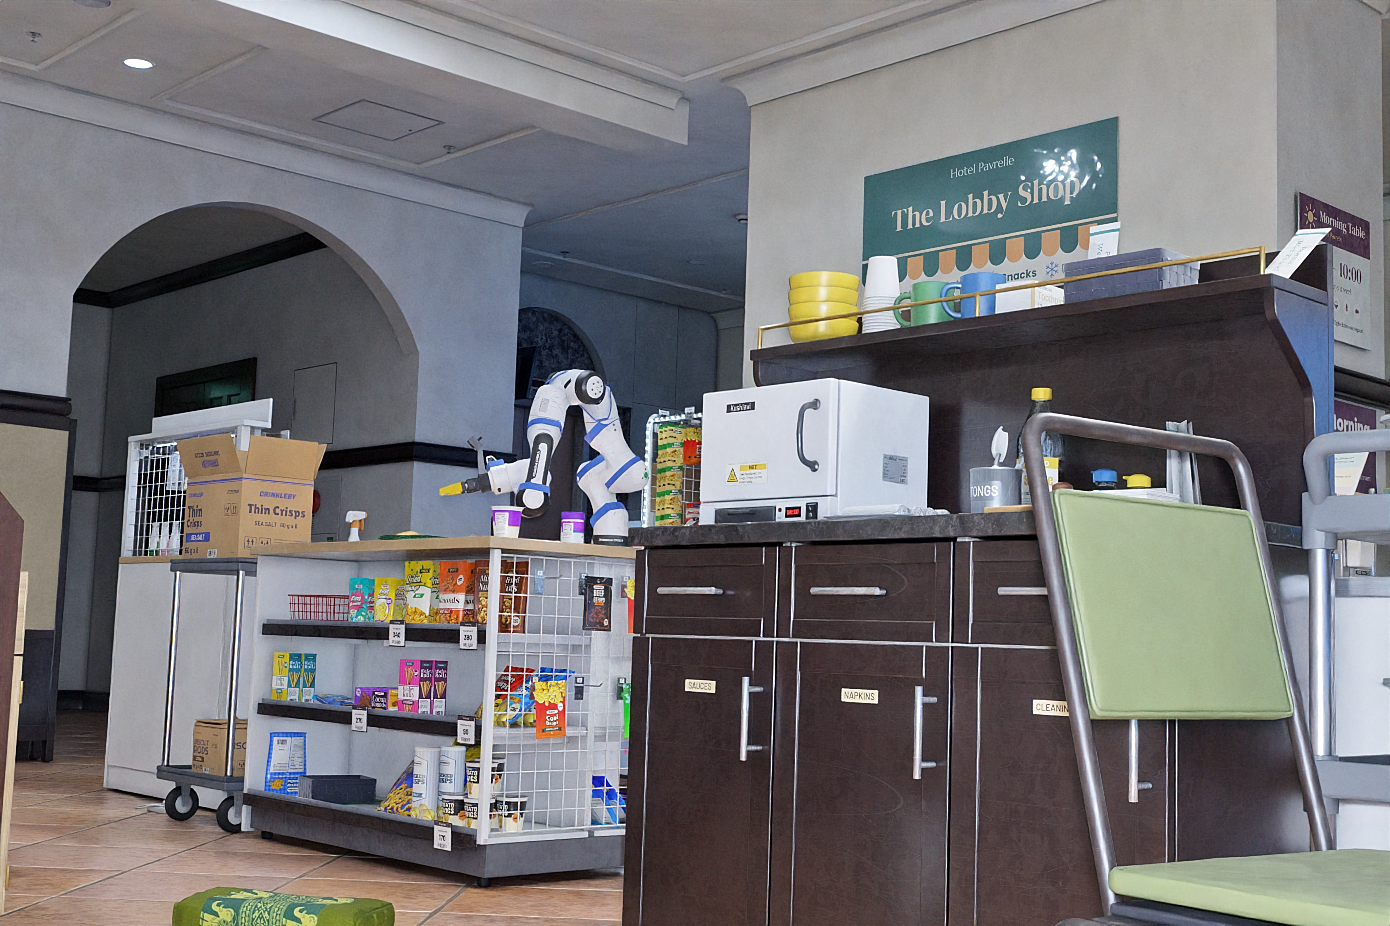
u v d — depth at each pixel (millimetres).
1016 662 2409
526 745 4706
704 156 8808
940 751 2494
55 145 8067
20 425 7556
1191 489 2519
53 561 7648
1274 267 2617
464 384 9639
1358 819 2533
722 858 2814
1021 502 2779
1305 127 5802
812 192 7248
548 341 11990
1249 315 2691
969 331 2903
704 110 8046
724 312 12849
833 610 2683
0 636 3268
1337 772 2087
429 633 4523
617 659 4605
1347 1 6077
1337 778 2086
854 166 7080
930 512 2808
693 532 2908
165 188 8443
